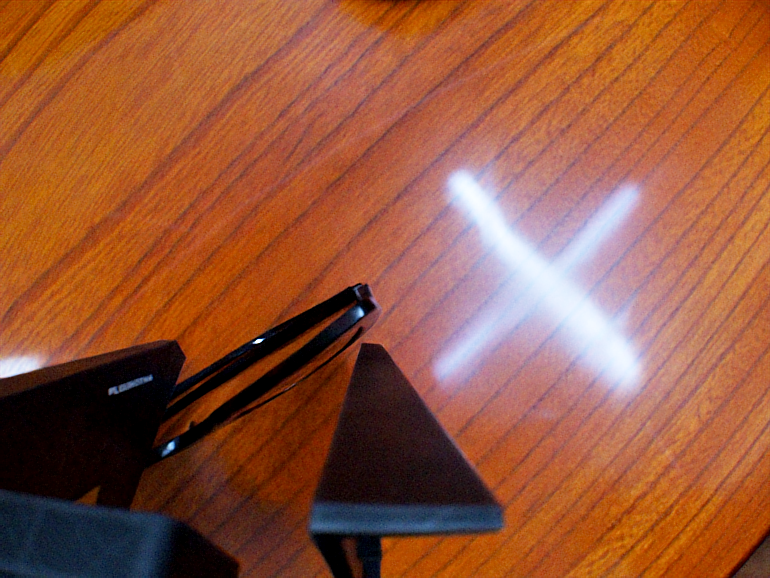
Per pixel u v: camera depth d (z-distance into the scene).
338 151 0.176
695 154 0.169
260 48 0.186
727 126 0.170
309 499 0.158
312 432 0.161
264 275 0.171
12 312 0.174
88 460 0.088
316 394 0.163
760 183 0.166
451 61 0.180
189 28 0.189
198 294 0.171
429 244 0.169
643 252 0.165
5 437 0.065
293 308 0.168
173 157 0.180
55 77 0.191
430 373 0.162
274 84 0.182
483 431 0.158
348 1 0.187
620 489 0.153
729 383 0.156
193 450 0.162
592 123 0.173
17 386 0.072
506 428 0.158
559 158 0.172
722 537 0.147
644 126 0.172
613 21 0.180
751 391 0.154
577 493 0.153
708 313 0.160
